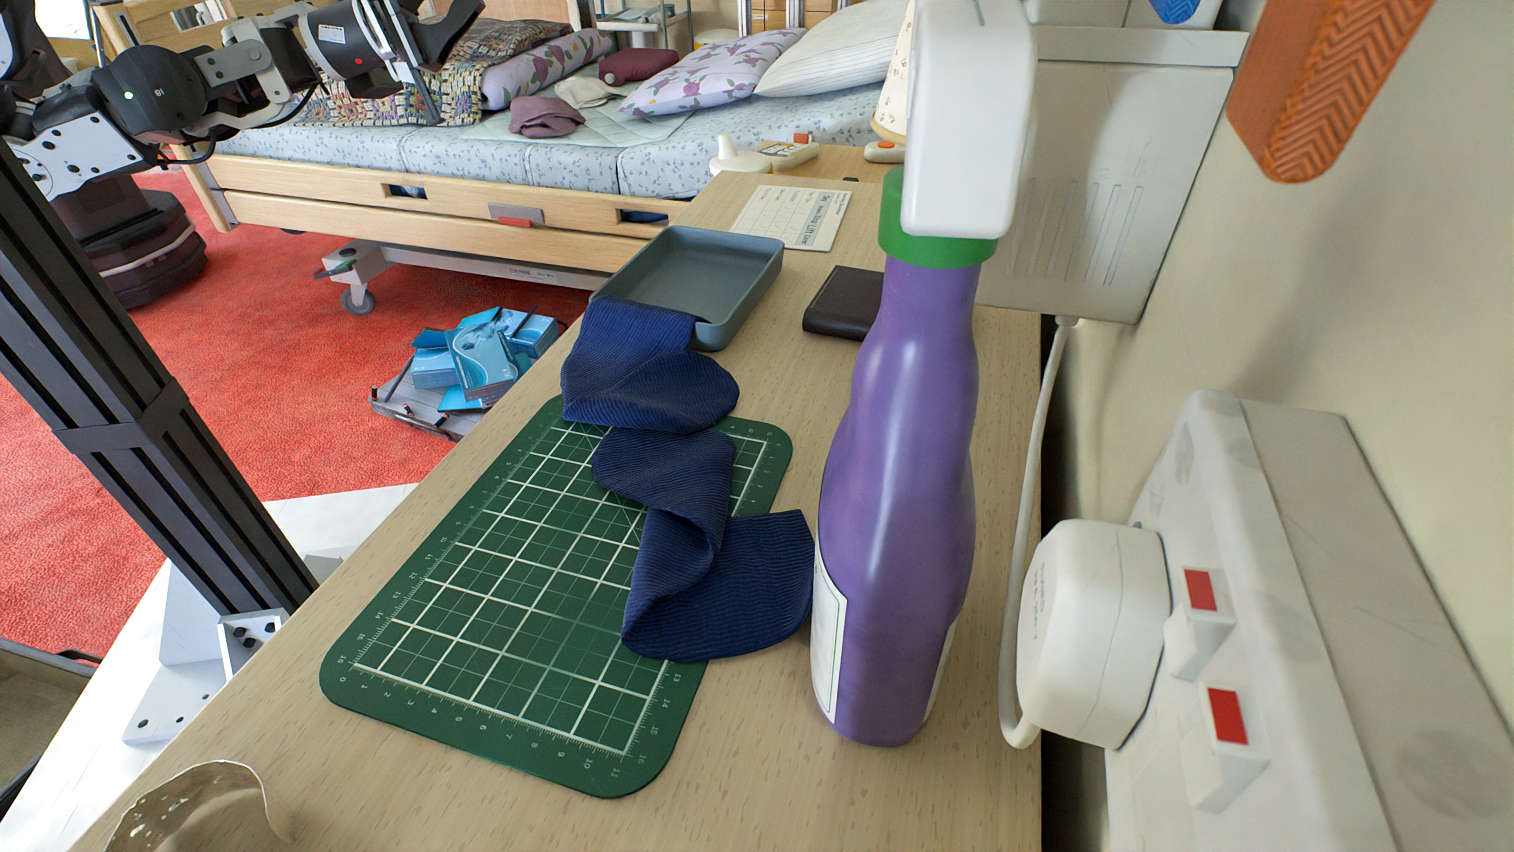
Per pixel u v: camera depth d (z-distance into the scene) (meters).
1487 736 0.101
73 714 0.707
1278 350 0.195
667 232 0.627
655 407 0.440
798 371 0.498
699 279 0.604
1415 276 0.143
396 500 0.930
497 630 0.335
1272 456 0.148
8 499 1.623
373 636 0.334
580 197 1.586
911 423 0.208
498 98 1.802
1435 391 0.131
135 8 1.714
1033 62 0.139
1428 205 0.143
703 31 3.810
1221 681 0.124
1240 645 0.120
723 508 0.375
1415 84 0.155
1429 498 0.127
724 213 0.720
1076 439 0.441
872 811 0.270
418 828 0.270
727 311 0.560
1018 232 0.332
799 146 1.146
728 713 0.302
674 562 0.348
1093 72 0.284
